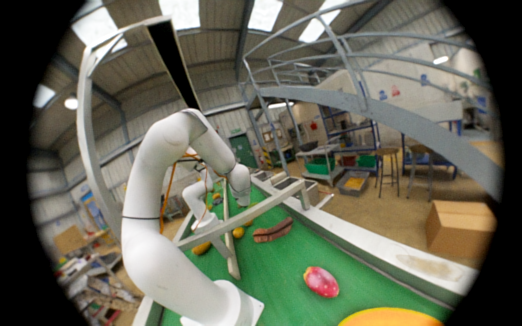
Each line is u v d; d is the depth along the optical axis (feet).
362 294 0.286
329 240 0.830
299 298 0.438
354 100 2.589
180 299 0.197
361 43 8.386
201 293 0.280
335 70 14.763
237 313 0.307
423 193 1.859
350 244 0.586
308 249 0.823
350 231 0.668
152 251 0.223
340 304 0.299
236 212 2.030
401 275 0.207
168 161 0.478
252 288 0.597
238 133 14.152
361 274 0.405
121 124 7.221
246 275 0.732
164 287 0.179
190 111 0.578
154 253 0.224
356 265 0.483
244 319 0.301
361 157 5.918
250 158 15.479
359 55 1.682
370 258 0.425
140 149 0.421
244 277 0.714
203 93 11.986
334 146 5.565
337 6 1.115
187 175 11.751
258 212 0.918
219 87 12.655
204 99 12.128
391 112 1.766
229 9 4.852
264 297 0.506
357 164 6.052
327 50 13.517
